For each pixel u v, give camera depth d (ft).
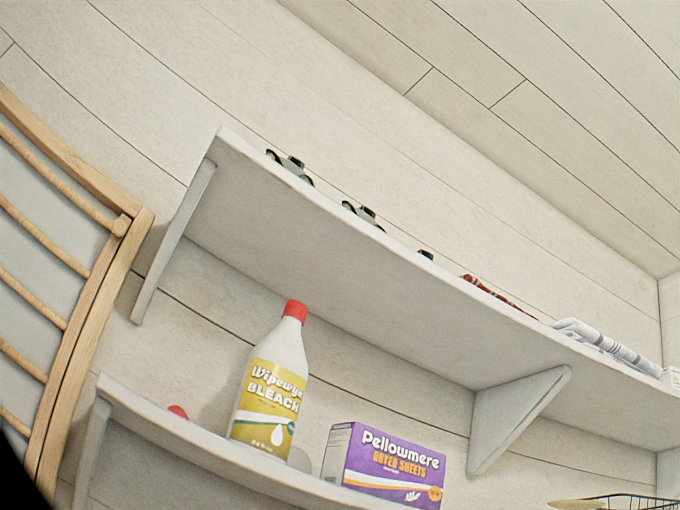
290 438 1.923
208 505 1.845
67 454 1.401
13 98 1.820
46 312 1.623
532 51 4.169
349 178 3.709
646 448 4.407
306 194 2.202
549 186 5.191
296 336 2.245
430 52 4.246
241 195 2.241
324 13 4.039
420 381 3.265
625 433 4.056
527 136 4.778
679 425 3.895
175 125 2.827
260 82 3.497
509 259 4.508
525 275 4.549
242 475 1.624
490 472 3.215
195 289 2.475
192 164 2.815
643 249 5.764
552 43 4.103
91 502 1.352
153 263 2.026
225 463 1.458
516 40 4.111
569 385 3.320
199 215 2.401
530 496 3.309
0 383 1.252
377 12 4.015
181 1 3.223
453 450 3.128
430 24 4.065
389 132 4.236
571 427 3.975
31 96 2.039
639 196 5.190
